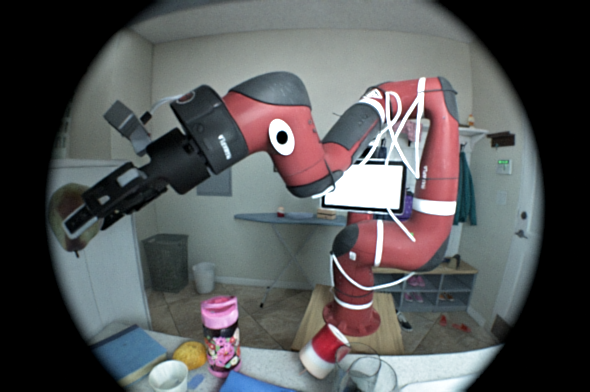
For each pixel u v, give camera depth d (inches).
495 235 66.00
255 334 67.65
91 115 68.71
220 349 15.13
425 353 58.47
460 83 76.30
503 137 61.36
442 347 60.04
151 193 9.55
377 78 79.24
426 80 19.17
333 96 81.85
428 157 20.14
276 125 10.88
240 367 16.90
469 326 68.00
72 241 7.75
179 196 93.97
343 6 64.44
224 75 83.87
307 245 92.54
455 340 62.26
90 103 68.00
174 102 8.93
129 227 24.23
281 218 79.13
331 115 83.10
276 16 71.20
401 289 77.75
